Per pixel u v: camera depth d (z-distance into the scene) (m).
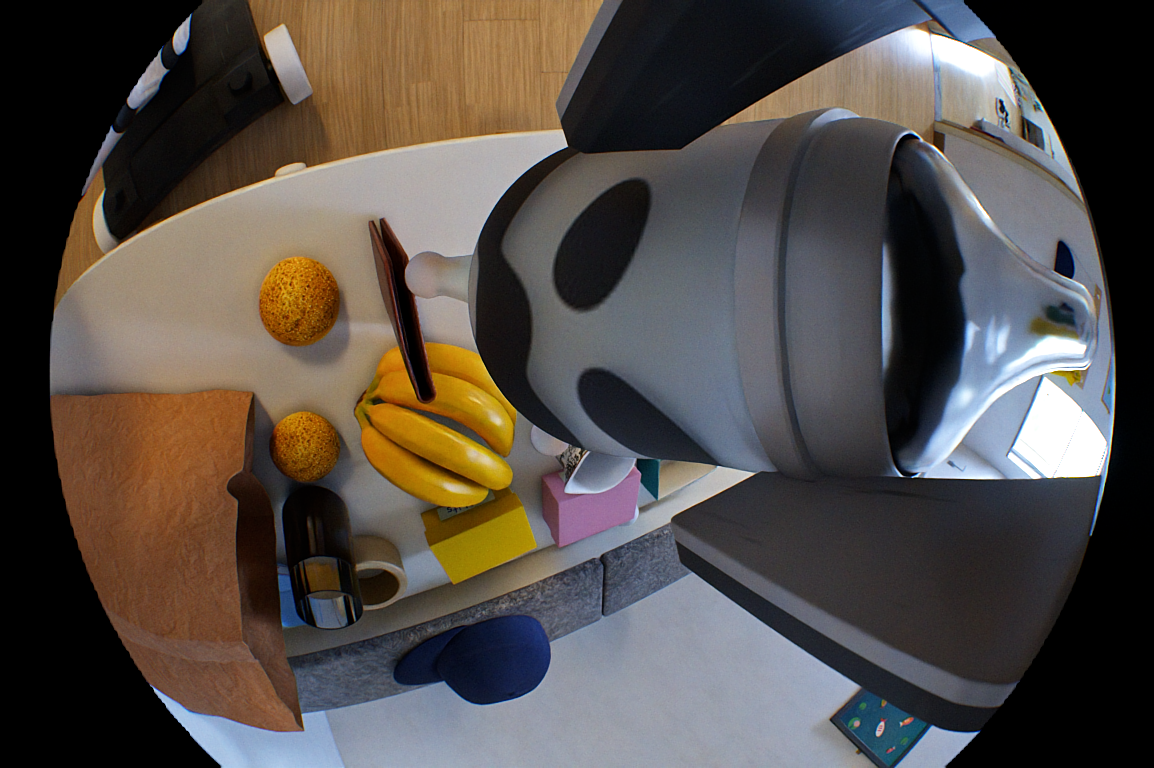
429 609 0.587
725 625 1.607
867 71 1.487
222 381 0.334
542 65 0.987
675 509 0.752
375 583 0.518
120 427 0.239
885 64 1.518
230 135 0.621
